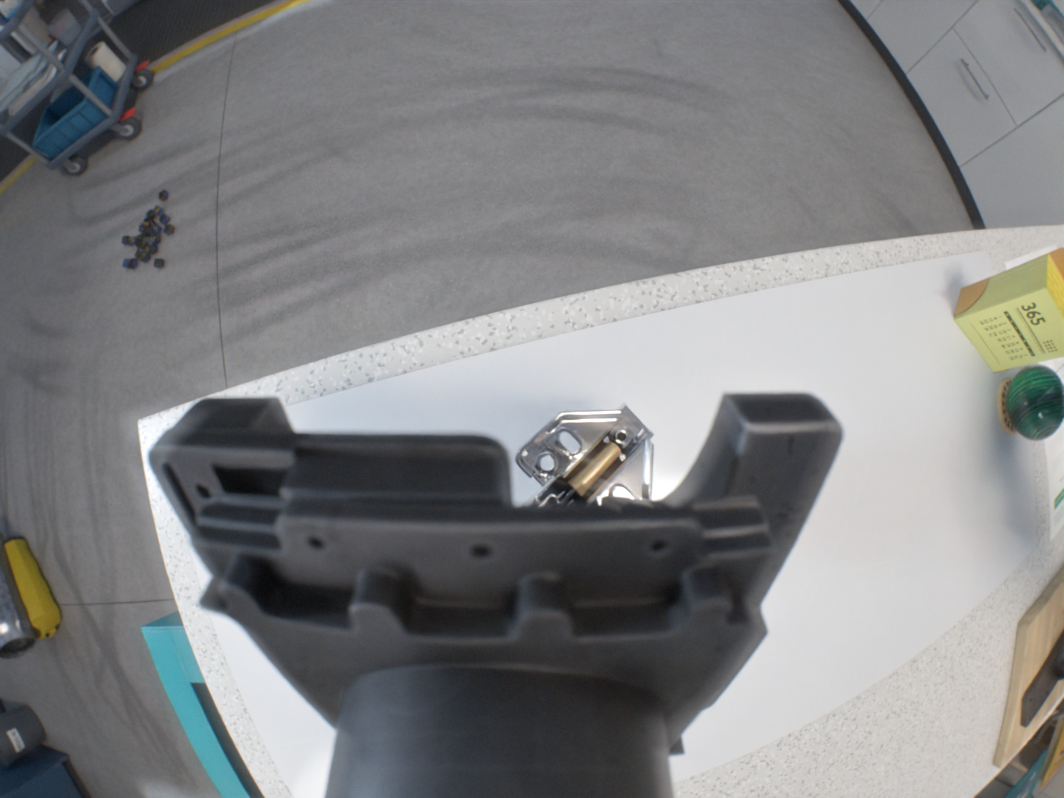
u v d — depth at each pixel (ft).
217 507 0.191
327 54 4.223
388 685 0.183
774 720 0.766
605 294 0.857
